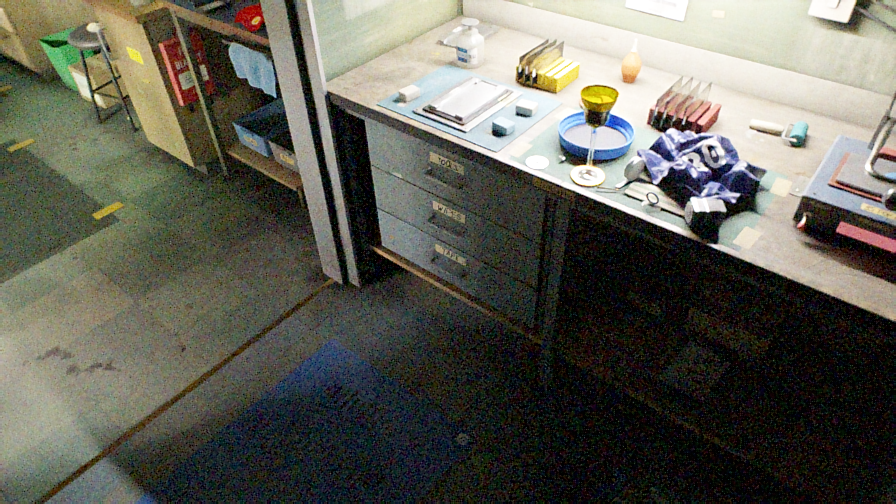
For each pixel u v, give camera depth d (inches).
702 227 47.46
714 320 65.97
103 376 76.15
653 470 64.73
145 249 94.39
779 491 62.60
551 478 64.38
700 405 61.54
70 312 84.66
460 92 63.96
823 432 60.60
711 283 69.58
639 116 60.61
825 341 67.96
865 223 43.85
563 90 65.20
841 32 55.41
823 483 56.65
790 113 60.24
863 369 66.16
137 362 77.67
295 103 69.24
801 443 59.78
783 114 60.13
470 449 67.19
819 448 59.32
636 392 64.79
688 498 62.33
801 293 43.07
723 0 60.38
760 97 62.85
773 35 59.18
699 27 63.27
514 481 64.25
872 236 43.99
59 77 141.89
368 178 82.11
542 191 55.76
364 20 70.04
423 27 78.53
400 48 74.63
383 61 71.95
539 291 68.11
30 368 77.42
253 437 69.07
